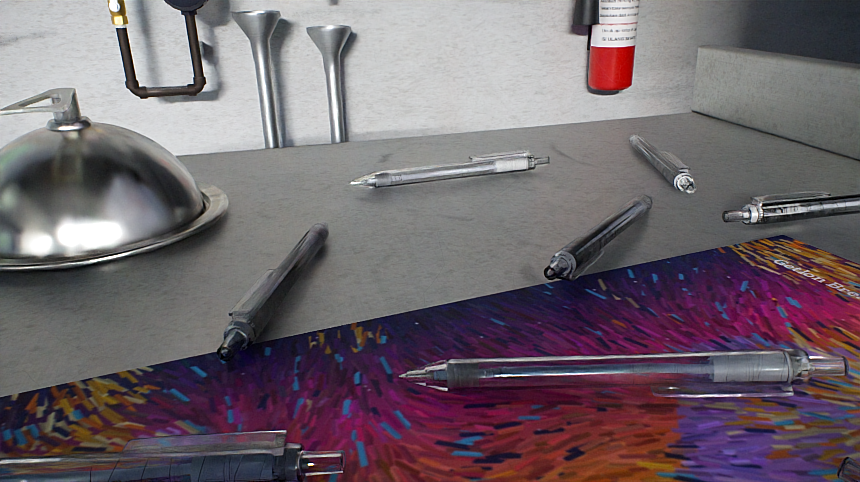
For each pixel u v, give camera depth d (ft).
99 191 1.148
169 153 1.317
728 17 6.522
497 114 6.275
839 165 1.557
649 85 6.561
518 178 1.536
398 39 5.818
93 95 5.387
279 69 5.661
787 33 6.740
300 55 5.664
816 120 1.682
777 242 1.142
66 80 5.305
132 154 1.216
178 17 5.345
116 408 0.755
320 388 0.778
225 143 5.758
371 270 1.087
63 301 1.013
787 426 0.696
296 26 5.579
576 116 6.482
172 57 5.431
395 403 0.747
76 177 1.143
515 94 6.252
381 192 1.466
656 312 0.926
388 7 5.708
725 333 0.870
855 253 1.100
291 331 0.909
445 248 1.164
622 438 0.683
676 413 0.719
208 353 0.857
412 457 0.664
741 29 6.600
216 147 5.751
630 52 5.901
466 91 6.126
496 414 0.724
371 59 5.819
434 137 1.930
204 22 5.401
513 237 1.203
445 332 0.889
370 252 1.156
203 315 0.959
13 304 1.009
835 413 0.715
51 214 1.119
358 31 5.714
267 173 1.627
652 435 0.687
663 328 0.885
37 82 5.263
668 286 0.999
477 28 5.955
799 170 1.530
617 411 0.724
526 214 1.312
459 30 5.922
